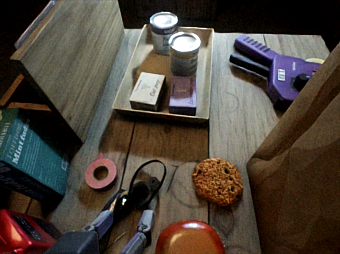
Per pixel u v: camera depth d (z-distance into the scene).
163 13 0.509
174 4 2.212
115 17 0.515
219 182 0.339
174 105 0.402
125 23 2.310
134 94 0.420
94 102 0.432
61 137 0.384
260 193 0.298
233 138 0.398
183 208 0.329
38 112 0.320
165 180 0.355
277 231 0.246
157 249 0.260
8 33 2.244
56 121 0.337
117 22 0.532
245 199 0.334
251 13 2.369
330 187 0.163
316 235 0.177
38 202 0.339
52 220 0.323
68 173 0.366
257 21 2.274
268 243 0.269
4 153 0.224
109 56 0.495
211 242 0.256
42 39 0.267
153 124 0.421
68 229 0.315
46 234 0.258
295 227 0.208
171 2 2.198
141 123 0.423
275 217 0.251
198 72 0.501
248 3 2.497
